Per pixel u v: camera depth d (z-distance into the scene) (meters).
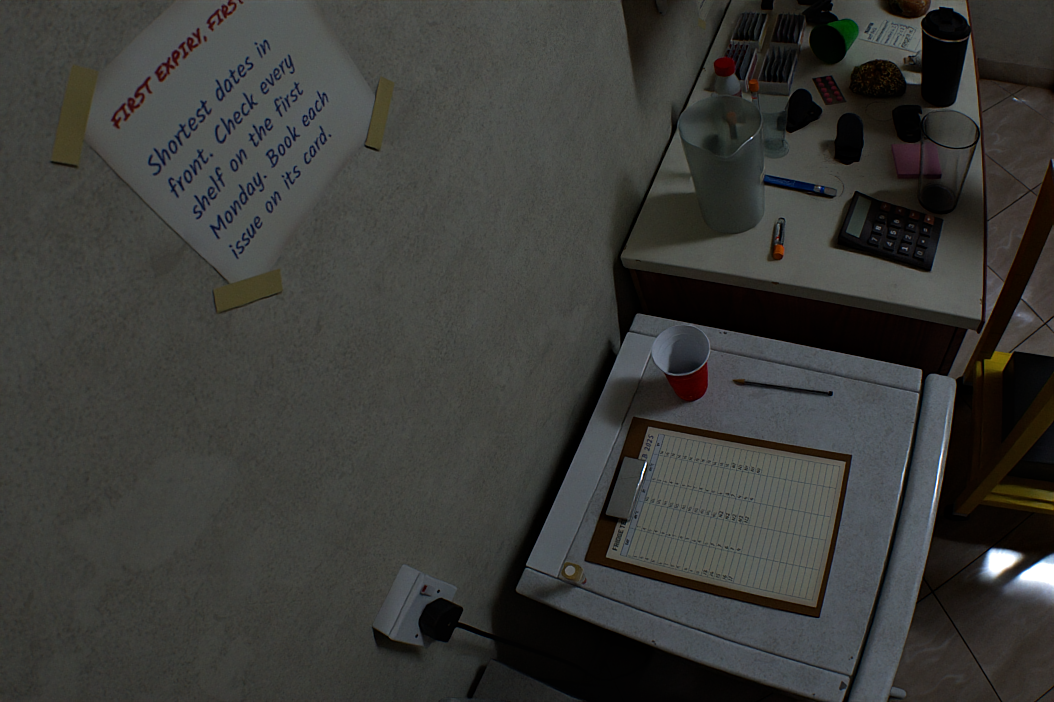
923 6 1.081
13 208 0.281
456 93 0.609
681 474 0.835
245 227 0.433
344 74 0.481
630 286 1.115
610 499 0.839
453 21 0.580
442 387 0.689
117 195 0.340
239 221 0.427
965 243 0.803
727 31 1.267
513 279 0.773
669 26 1.066
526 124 0.730
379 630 0.642
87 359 0.341
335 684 0.606
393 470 0.639
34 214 0.293
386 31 0.509
